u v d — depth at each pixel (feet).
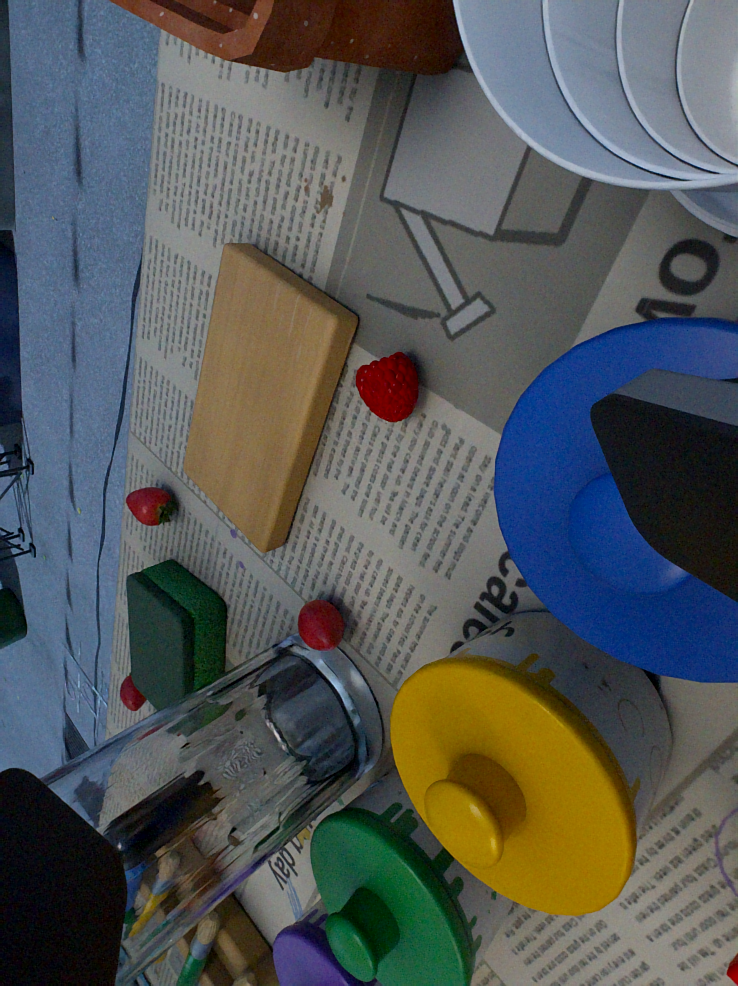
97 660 8.643
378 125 0.699
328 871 0.848
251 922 1.496
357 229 0.756
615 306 0.574
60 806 0.221
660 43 0.381
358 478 0.865
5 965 0.167
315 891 1.250
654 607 0.440
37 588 9.736
